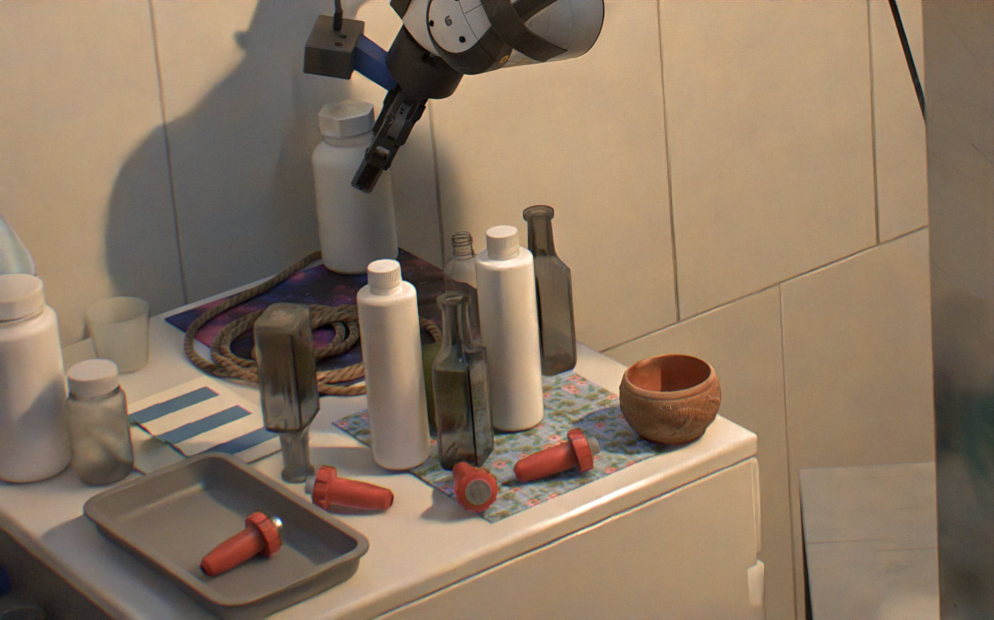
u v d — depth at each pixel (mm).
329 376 2672
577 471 2492
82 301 2850
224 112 2902
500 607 2406
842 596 2654
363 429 2588
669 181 3286
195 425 2610
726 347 3396
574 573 2448
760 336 3425
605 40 3181
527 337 2539
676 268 3320
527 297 2529
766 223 3390
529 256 2530
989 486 1144
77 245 2833
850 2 3394
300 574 2303
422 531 2414
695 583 2537
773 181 3382
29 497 2509
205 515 2454
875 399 3569
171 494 2483
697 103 3283
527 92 3131
